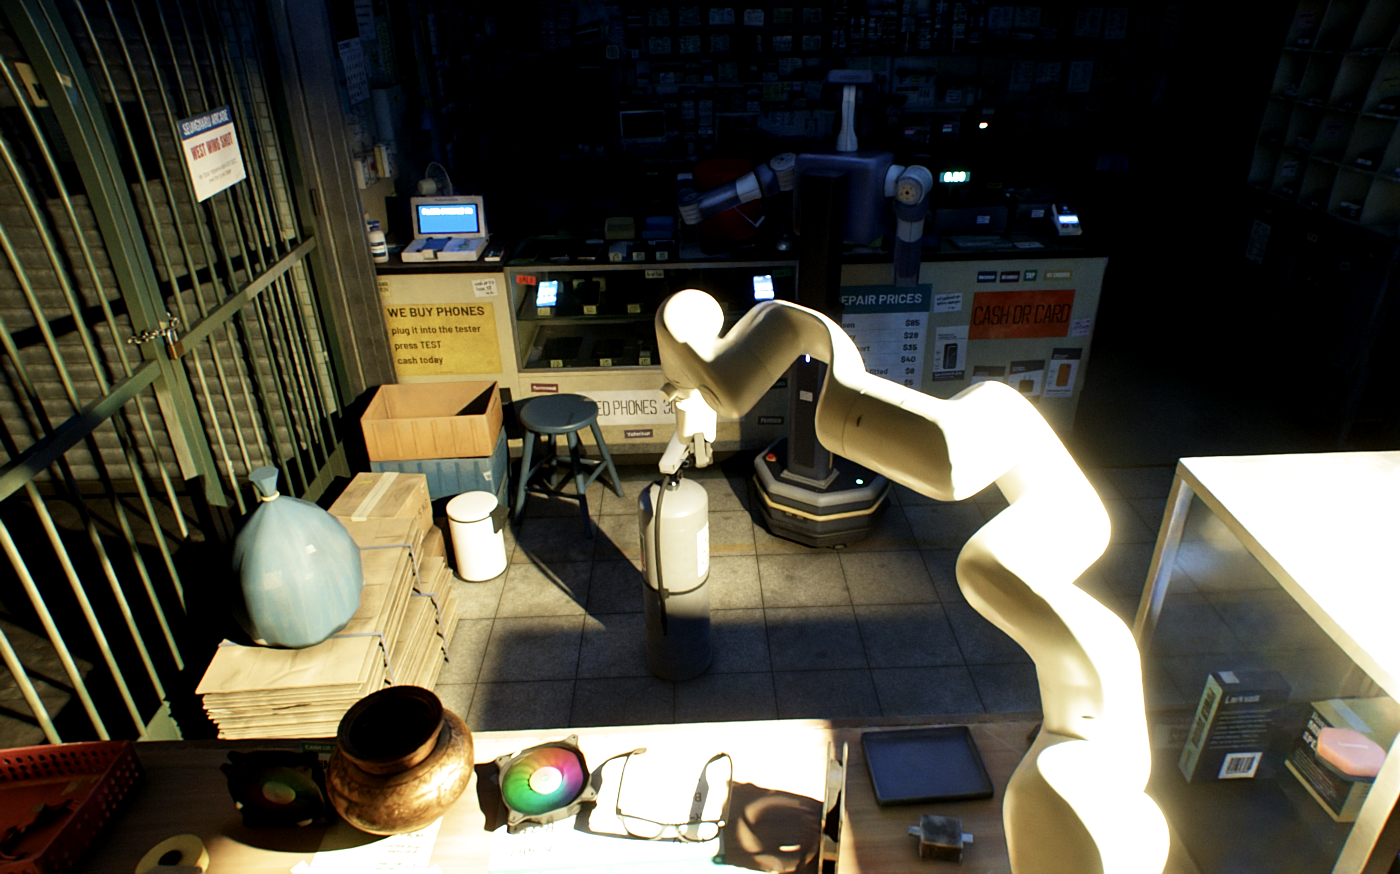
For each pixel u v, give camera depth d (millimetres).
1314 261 3948
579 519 3467
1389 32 3758
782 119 6243
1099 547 804
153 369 2144
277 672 2113
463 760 1147
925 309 3500
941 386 3665
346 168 3089
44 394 3467
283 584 2075
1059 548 760
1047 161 6451
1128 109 6168
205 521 2391
